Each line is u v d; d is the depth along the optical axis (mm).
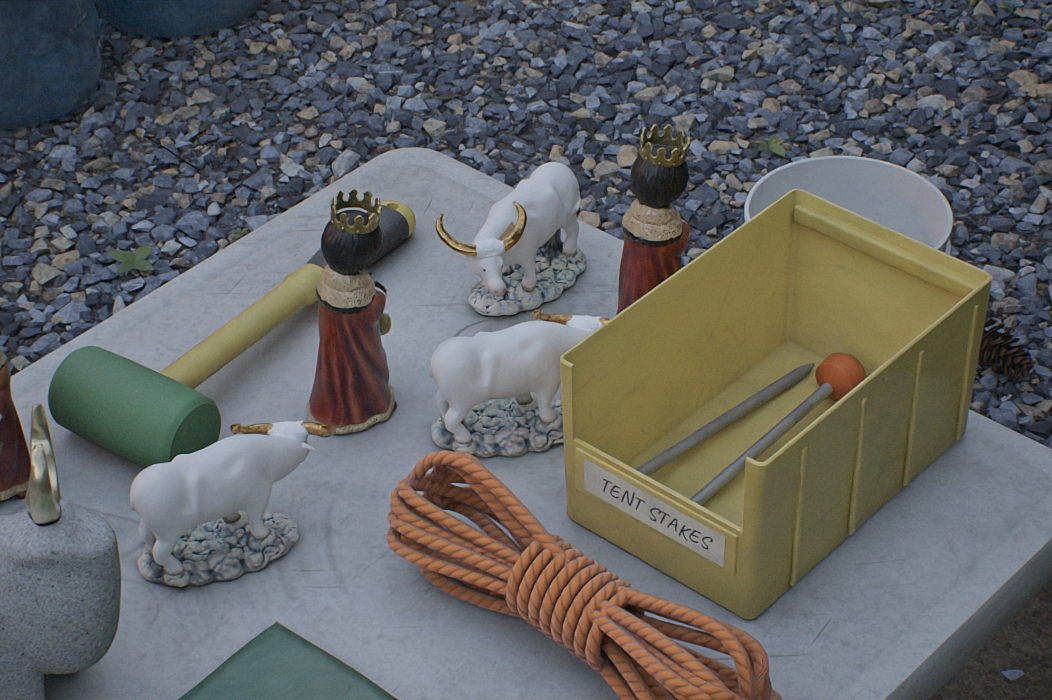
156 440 1459
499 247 1568
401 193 1741
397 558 1432
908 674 1353
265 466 1403
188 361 1531
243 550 1427
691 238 2985
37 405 1280
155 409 1463
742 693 1265
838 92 3235
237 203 3054
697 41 3351
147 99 3255
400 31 3390
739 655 1265
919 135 3155
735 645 1268
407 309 1629
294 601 1404
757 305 1536
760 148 3112
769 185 2603
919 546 1434
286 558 1433
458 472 1385
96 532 1257
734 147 3140
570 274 1643
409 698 1341
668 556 1404
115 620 1289
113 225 3025
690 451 1501
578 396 1412
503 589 1345
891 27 3392
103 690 1349
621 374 1440
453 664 1361
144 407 1465
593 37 3376
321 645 1375
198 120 3197
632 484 1390
